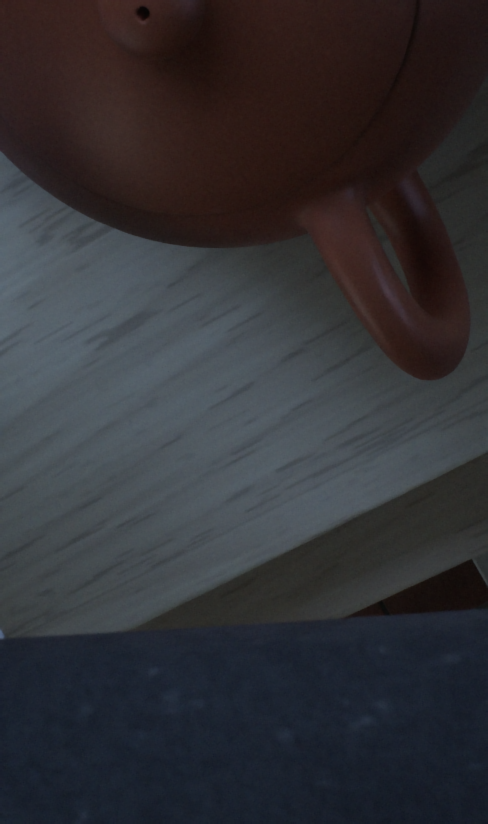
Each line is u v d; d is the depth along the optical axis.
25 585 0.385
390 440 0.360
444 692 0.051
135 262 0.355
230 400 0.362
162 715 0.050
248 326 0.356
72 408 0.368
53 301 0.360
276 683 0.051
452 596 1.313
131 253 0.354
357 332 0.353
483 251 0.343
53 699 0.051
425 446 0.359
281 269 0.350
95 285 0.358
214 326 0.357
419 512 0.387
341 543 0.392
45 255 0.357
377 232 0.345
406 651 0.052
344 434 0.361
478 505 0.384
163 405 0.365
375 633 0.053
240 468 0.367
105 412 0.367
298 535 0.370
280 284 0.352
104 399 0.366
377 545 0.391
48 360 0.365
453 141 0.336
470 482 0.383
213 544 0.374
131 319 0.359
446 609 1.318
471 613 0.054
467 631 0.053
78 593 0.383
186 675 0.052
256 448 0.365
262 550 0.373
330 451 0.362
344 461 0.363
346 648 0.052
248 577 0.399
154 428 0.367
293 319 0.354
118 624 0.384
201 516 0.372
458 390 0.354
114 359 0.363
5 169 0.352
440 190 0.340
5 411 0.371
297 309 0.353
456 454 0.358
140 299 0.357
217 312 0.356
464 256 0.344
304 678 0.051
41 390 0.368
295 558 0.395
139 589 0.381
